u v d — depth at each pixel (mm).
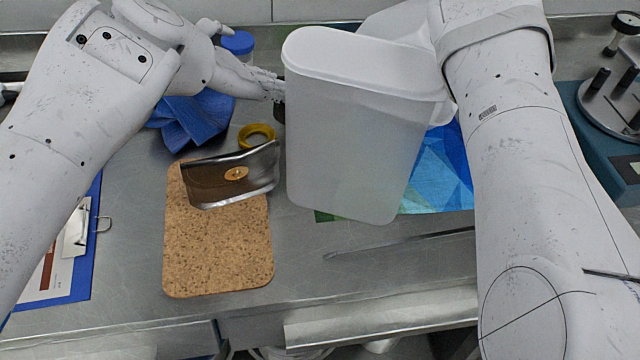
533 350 251
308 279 629
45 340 568
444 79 429
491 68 375
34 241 332
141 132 780
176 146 753
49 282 596
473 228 684
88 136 367
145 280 611
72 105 364
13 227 319
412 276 643
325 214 698
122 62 398
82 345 597
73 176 356
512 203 301
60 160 347
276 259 645
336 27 938
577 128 810
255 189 701
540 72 367
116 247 639
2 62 868
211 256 636
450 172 771
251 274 623
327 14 976
